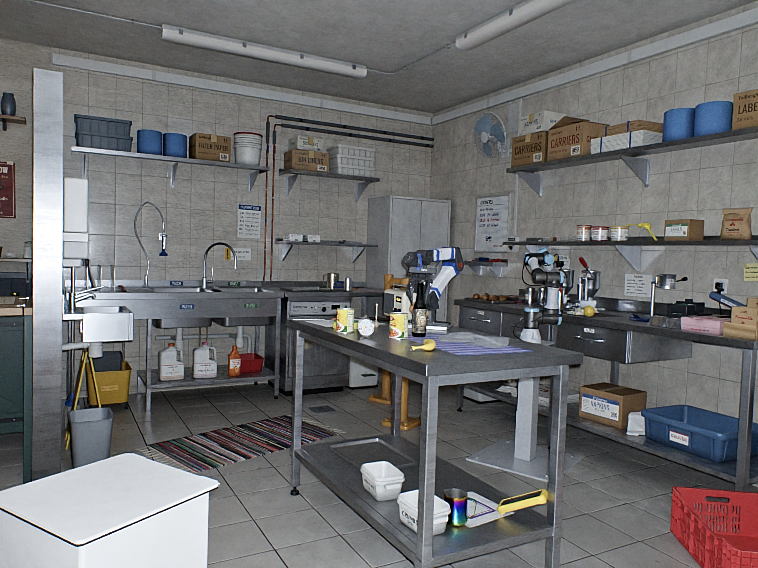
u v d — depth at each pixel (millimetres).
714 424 3372
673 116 3542
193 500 1519
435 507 2210
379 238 5712
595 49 4208
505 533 2151
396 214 5574
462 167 5777
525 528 2196
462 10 3613
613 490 3211
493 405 4961
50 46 4541
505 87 5207
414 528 2128
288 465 3418
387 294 3132
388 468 2553
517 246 5047
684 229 3512
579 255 4483
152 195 4960
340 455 2889
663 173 3873
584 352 3580
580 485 3264
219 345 5305
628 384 4097
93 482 1548
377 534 2615
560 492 2223
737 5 3437
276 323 4895
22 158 4504
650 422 3335
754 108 3109
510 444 3897
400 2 3528
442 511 2108
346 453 2940
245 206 5333
